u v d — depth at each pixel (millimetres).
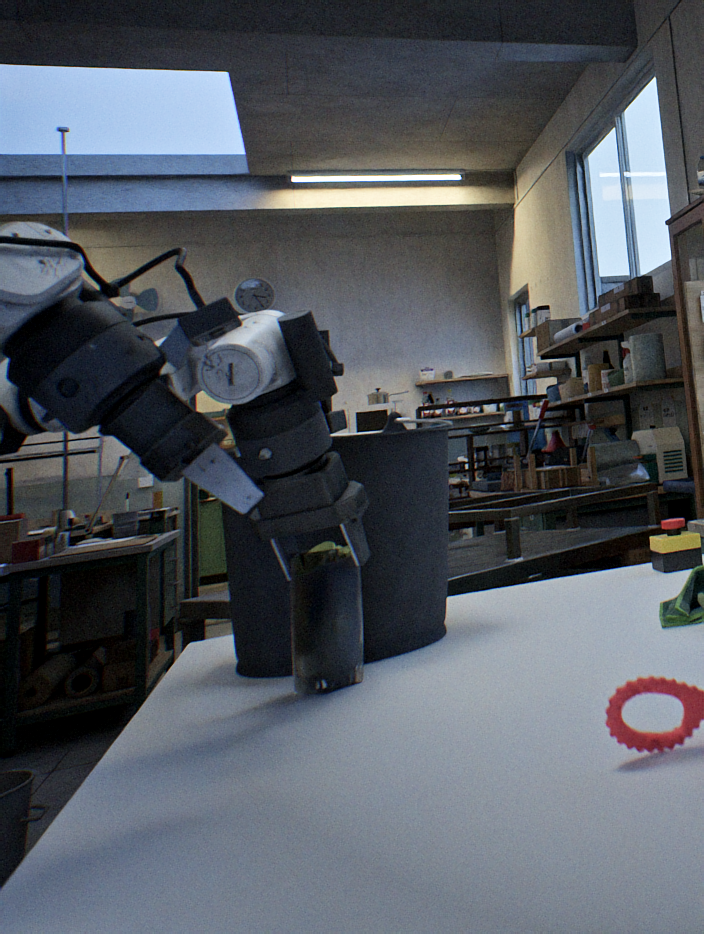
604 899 553
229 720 1055
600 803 689
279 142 6694
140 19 4262
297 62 5402
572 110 6259
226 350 1038
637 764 757
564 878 584
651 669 1039
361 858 651
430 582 1320
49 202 6938
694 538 1711
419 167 7618
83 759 4371
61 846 760
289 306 8238
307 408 1105
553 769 769
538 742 840
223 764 901
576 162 6462
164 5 4304
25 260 828
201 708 1126
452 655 1228
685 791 692
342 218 8504
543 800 708
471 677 1100
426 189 7795
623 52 5065
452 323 8647
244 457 1097
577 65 5861
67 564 4794
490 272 8839
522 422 6213
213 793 825
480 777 772
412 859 638
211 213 7352
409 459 1308
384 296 8500
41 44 4913
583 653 1151
